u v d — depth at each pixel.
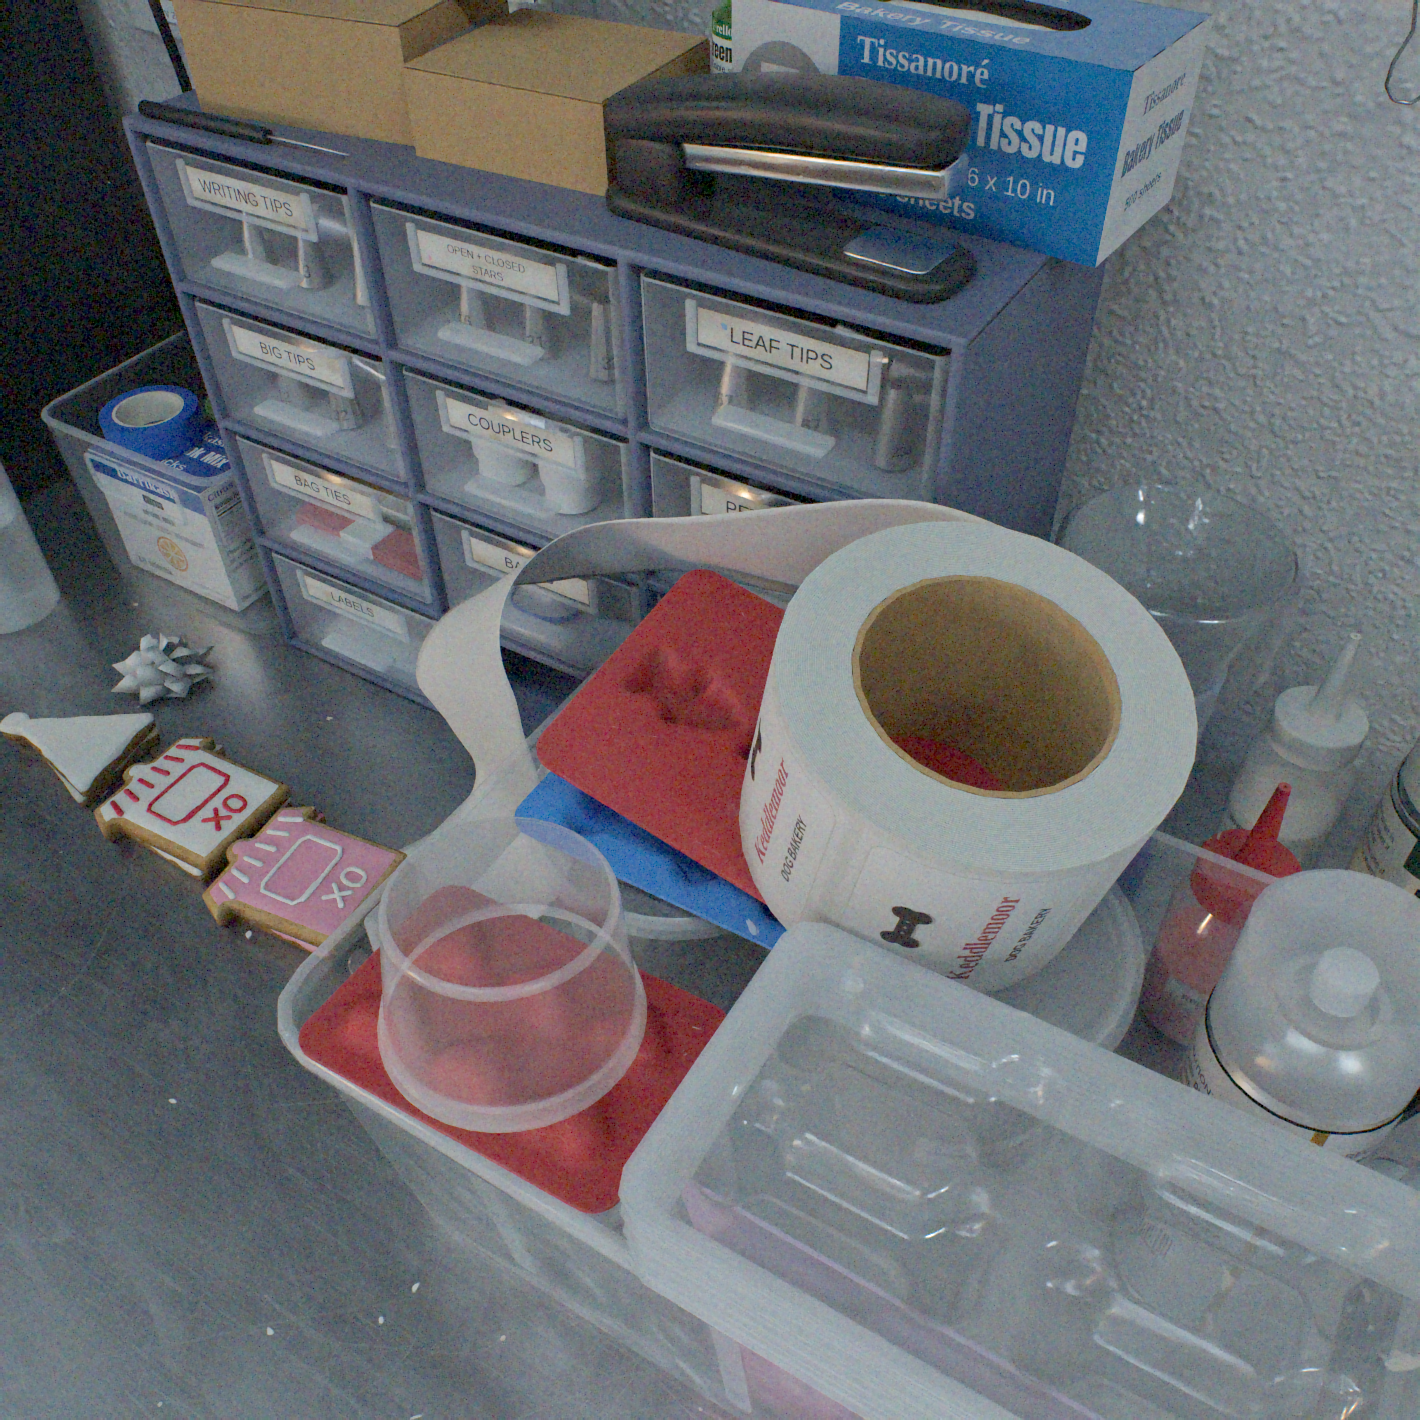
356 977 0.451
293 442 0.673
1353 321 0.554
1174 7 0.519
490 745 0.577
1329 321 0.559
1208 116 0.536
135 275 0.927
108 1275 0.522
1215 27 0.515
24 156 0.829
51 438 0.916
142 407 0.805
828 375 0.467
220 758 0.705
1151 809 0.361
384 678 0.770
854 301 0.449
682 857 0.481
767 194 0.496
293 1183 0.549
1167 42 0.441
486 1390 0.489
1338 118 0.512
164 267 0.974
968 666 0.436
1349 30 0.492
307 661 0.789
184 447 0.787
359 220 0.544
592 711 0.466
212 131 0.569
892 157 0.422
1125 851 0.356
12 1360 0.499
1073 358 0.561
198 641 0.804
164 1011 0.611
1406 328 0.545
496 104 0.513
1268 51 0.511
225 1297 0.515
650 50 0.533
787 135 0.437
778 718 0.372
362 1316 0.509
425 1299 0.514
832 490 0.501
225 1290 0.517
